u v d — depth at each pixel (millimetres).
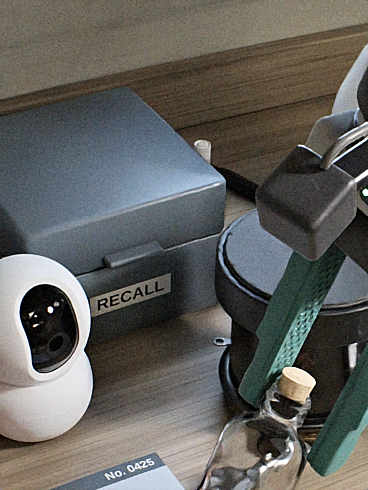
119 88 909
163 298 849
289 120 1101
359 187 407
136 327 848
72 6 961
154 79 1023
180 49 1045
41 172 810
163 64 1036
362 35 1123
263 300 706
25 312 695
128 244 803
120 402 794
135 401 796
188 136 1062
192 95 1055
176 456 762
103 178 811
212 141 1059
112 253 799
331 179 388
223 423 789
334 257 506
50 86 992
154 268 828
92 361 822
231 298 722
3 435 743
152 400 799
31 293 699
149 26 1014
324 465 532
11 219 766
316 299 520
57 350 714
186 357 836
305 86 1120
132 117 877
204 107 1070
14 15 935
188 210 818
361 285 722
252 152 1052
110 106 887
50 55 975
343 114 474
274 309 524
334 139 463
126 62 1021
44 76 983
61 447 756
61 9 956
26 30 949
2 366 700
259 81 1087
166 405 797
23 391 722
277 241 748
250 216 766
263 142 1066
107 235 788
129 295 828
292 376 536
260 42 1089
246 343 750
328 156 385
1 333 690
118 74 1016
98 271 800
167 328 858
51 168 815
